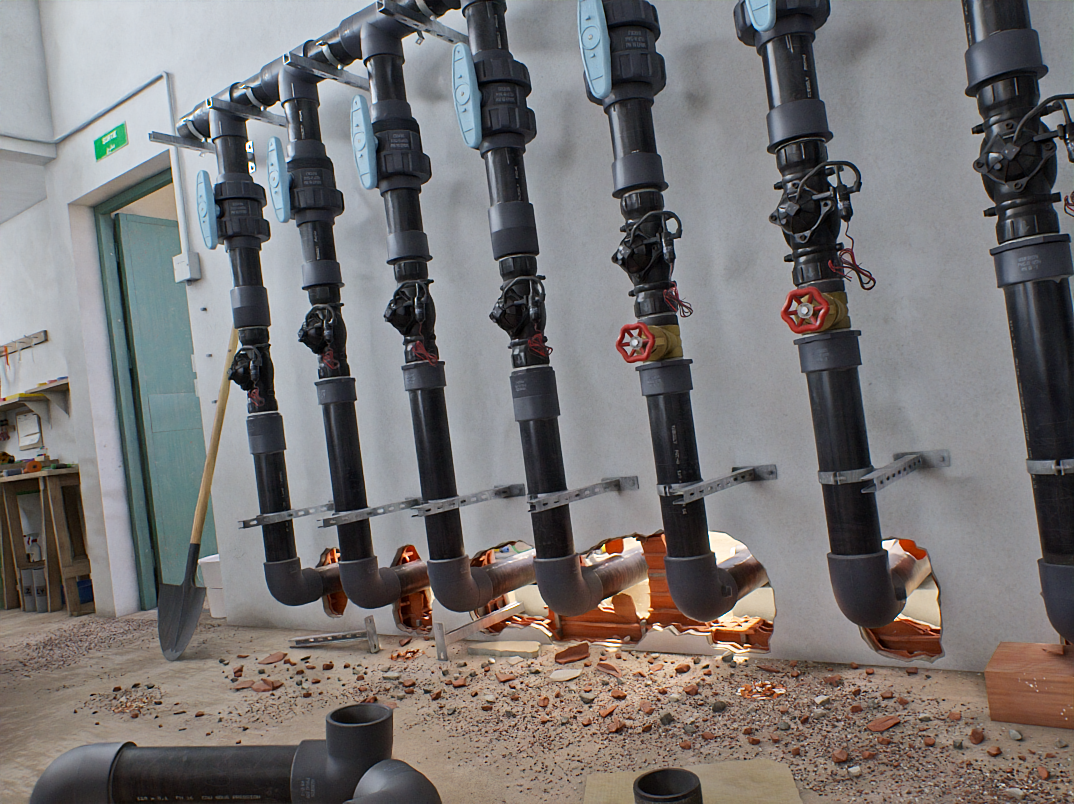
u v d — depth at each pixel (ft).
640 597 10.891
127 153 12.664
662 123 7.485
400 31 8.307
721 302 7.256
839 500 5.939
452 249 9.007
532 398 7.456
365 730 5.170
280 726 7.087
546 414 7.467
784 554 7.055
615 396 7.928
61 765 5.254
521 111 7.462
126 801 5.218
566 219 8.137
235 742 6.833
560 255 8.201
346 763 5.158
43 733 7.779
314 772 5.174
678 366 6.693
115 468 13.940
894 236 6.408
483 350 8.836
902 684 6.160
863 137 6.499
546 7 8.133
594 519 8.144
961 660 6.302
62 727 7.891
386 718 5.275
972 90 5.418
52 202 14.112
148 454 14.142
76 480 15.327
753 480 7.160
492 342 8.759
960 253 6.151
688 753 5.464
